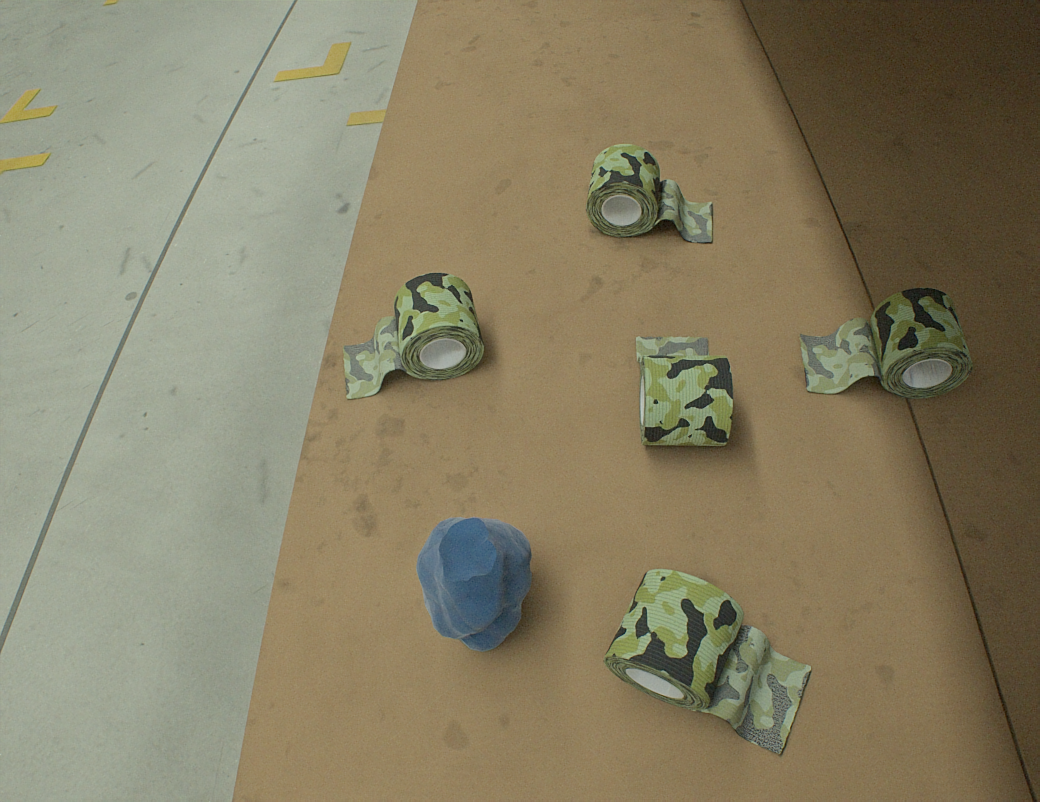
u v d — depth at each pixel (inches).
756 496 16.04
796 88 25.78
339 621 15.33
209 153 43.80
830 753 12.62
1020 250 19.73
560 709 13.76
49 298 37.16
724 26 29.16
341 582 15.88
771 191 22.25
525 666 14.36
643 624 12.66
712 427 15.56
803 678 13.43
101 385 32.68
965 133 23.34
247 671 23.88
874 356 16.98
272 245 37.33
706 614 12.50
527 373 18.85
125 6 62.39
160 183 42.48
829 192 22.00
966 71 25.73
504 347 19.45
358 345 20.01
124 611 25.63
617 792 12.71
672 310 19.63
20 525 28.41
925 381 16.68
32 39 60.83
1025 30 27.28
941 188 21.68
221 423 30.53
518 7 31.94
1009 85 24.93
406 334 17.61
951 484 15.59
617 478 16.73
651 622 12.59
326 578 15.97
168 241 38.70
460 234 22.41
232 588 25.83
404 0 54.48
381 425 18.35
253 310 34.50
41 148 47.62
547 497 16.63
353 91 46.22
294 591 15.85
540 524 16.24
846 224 21.04
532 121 25.85
